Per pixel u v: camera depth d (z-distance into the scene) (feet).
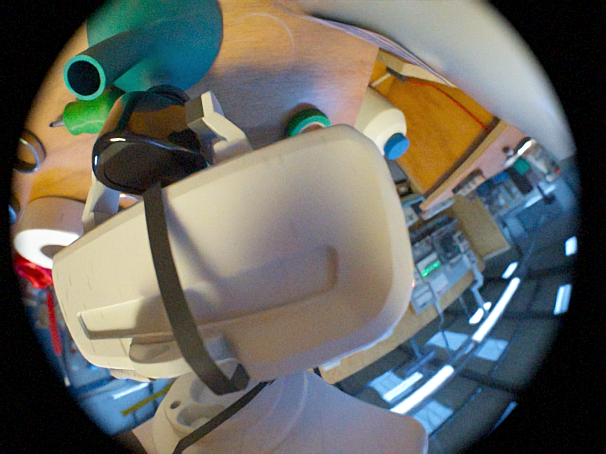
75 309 0.167
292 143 0.185
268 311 0.175
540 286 12.228
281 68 0.484
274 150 0.185
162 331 0.175
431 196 1.316
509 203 17.324
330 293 0.172
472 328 16.395
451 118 0.945
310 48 0.448
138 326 0.175
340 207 0.178
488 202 12.961
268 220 0.178
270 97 0.564
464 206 8.640
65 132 0.292
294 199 0.179
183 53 0.270
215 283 0.181
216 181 0.180
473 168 0.983
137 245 0.176
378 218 0.166
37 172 0.292
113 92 0.284
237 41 0.367
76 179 0.426
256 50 0.408
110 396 7.265
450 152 1.055
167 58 0.246
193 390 0.196
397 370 17.540
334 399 0.165
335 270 0.182
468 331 16.384
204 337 0.167
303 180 0.180
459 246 7.756
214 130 0.228
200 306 0.179
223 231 0.177
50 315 2.236
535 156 1.930
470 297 23.685
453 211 9.515
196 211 0.178
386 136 1.061
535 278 14.014
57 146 0.299
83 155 0.386
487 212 7.146
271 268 0.182
